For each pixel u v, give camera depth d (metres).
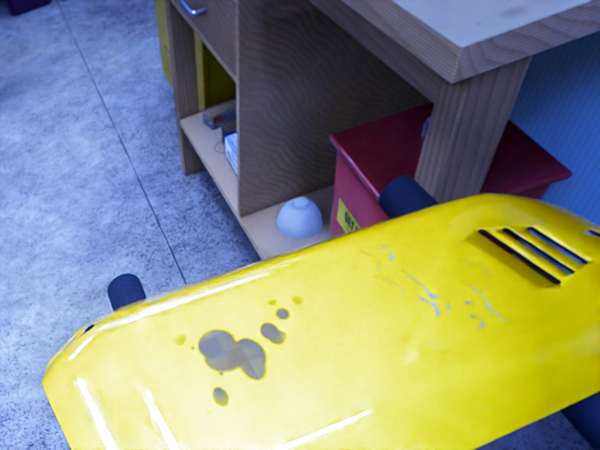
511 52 0.555
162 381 0.503
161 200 1.949
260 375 0.482
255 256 1.697
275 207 1.491
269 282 0.539
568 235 0.494
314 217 1.381
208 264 1.723
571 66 1.026
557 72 1.054
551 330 0.445
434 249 0.515
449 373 0.445
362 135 0.996
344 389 0.457
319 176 1.456
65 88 2.557
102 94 2.450
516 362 0.443
